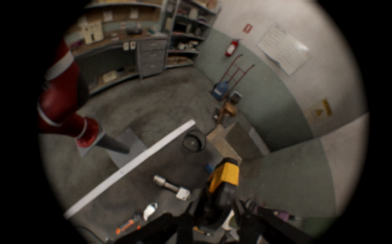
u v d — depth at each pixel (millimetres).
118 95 1049
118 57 922
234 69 1697
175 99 1510
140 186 193
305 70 711
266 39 886
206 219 67
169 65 1753
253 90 1671
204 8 820
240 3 631
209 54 1850
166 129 1201
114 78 956
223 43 1459
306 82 792
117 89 1075
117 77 998
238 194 304
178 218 54
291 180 320
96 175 481
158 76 1605
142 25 745
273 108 1530
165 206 192
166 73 1746
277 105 1433
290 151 501
